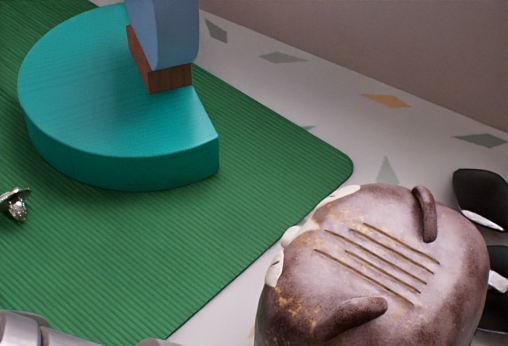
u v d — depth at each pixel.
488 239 0.489
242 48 0.619
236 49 0.618
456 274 0.310
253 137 0.545
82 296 0.450
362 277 0.305
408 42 0.691
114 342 0.429
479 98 0.687
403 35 0.690
